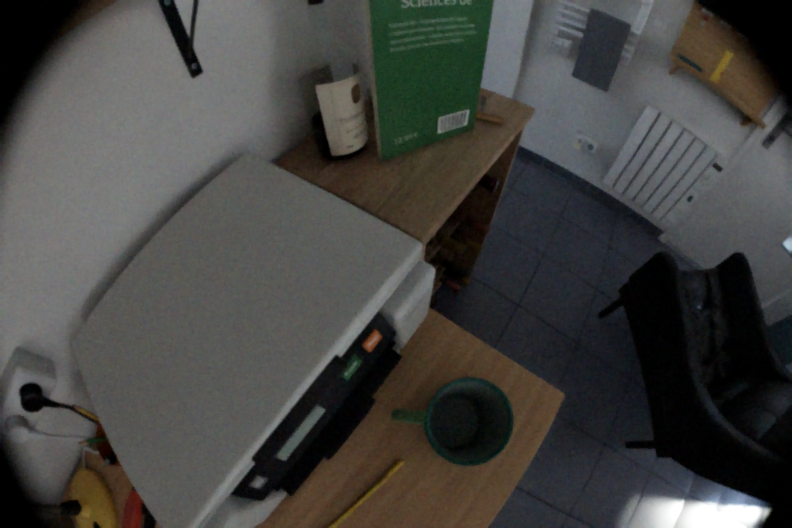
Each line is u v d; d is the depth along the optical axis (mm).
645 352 831
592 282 1261
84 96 150
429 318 420
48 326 211
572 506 812
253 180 329
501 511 836
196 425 197
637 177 1173
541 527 788
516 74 1244
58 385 239
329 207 300
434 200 393
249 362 225
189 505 163
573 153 1435
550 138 1464
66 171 174
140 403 201
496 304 1224
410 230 370
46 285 196
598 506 794
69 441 266
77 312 252
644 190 1192
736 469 342
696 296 797
